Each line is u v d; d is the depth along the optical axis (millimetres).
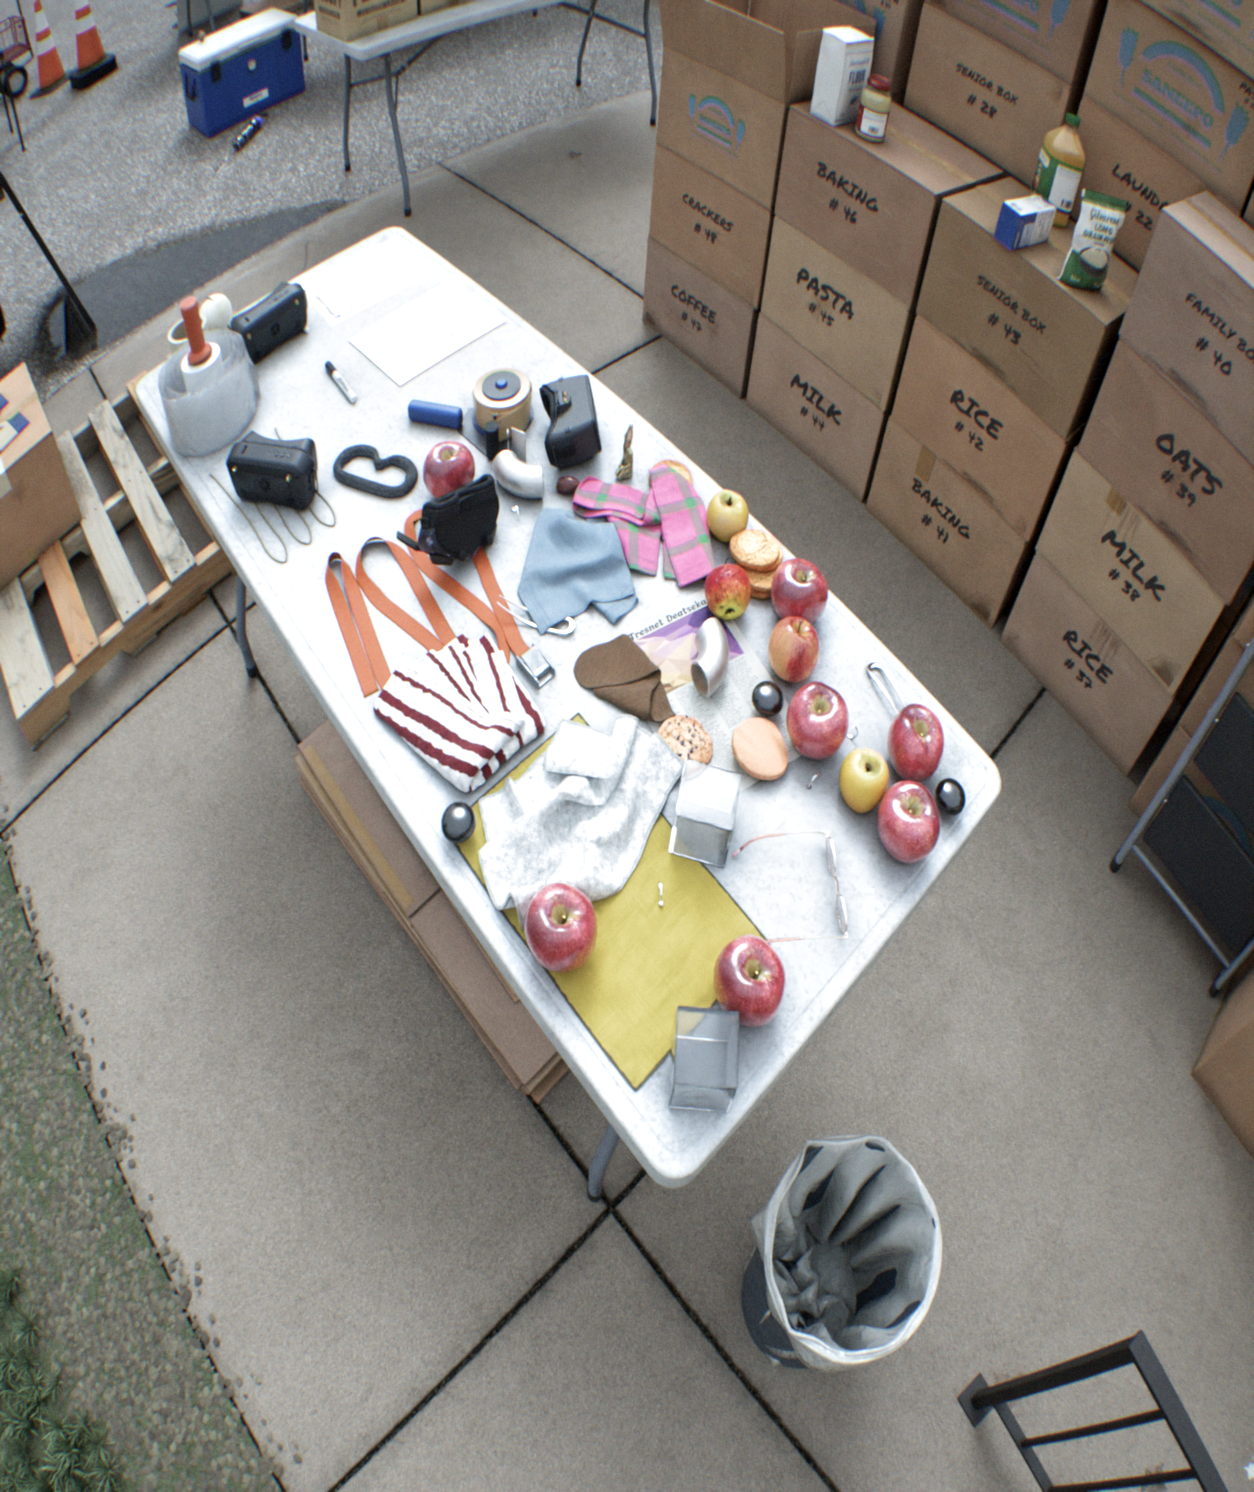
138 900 1955
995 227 1868
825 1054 1951
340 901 2005
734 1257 1758
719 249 2565
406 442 1574
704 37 2095
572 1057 1131
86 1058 1775
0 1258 1551
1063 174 1823
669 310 2890
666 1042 1144
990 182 2048
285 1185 1730
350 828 1995
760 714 1344
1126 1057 1995
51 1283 1551
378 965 1951
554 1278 1713
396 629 1384
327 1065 1846
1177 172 1669
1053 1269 1774
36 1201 1621
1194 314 1533
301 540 1456
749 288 2568
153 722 2167
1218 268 1427
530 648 1379
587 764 1262
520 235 3262
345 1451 1524
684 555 1478
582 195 3449
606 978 1173
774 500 2658
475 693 1312
